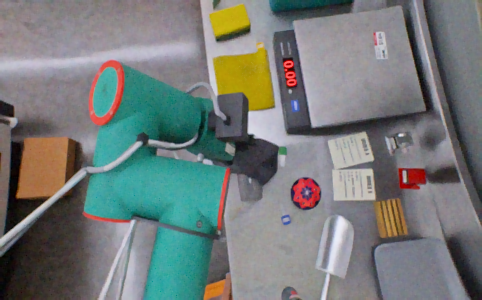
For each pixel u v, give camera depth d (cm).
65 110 171.7
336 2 83.0
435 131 70.2
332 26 74.9
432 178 73.3
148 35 181.3
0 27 180.5
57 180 155.9
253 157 65.3
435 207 73.5
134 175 35.0
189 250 33.4
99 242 157.7
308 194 66.3
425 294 69.3
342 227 71.7
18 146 166.1
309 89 71.6
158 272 33.0
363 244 71.6
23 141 167.9
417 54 73.4
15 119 169.9
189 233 33.6
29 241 157.8
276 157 70.1
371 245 71.6
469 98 65.5
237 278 69.8
